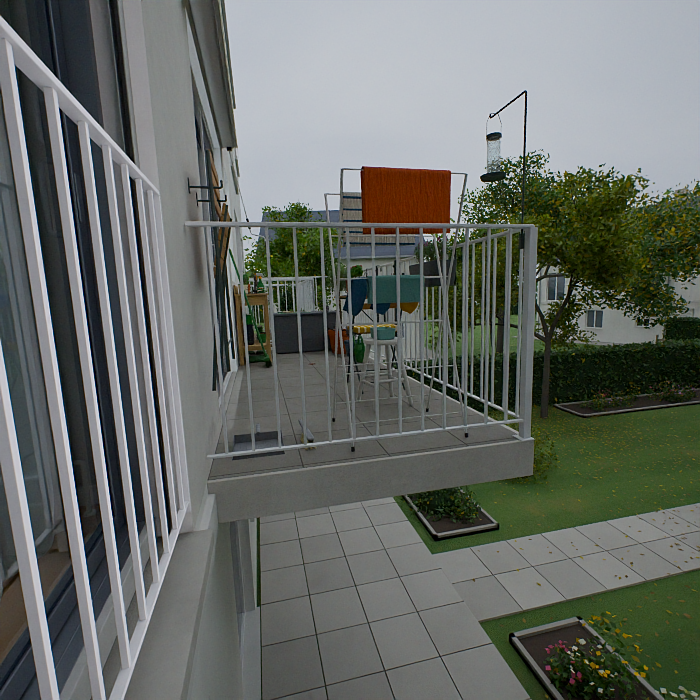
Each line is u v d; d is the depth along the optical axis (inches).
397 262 66.61
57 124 21.77
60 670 28.16
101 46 40.96
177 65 62.18
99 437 24.47
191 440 52.70
